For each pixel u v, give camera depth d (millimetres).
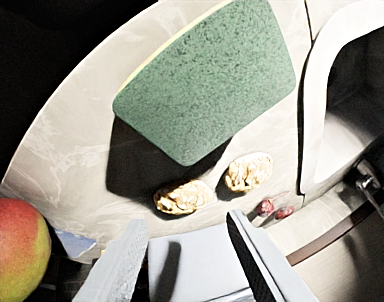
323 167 287
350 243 262
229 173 165
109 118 104
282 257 62
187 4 68
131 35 73
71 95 85
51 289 554
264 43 64
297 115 144
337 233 291
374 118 260
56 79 645
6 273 64
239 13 53
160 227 231
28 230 100
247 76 75
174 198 167
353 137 275
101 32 521
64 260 740
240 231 91
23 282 74
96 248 249
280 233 364
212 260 218
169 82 69
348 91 311
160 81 68
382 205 254
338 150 284
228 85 77
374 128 252
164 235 255
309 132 160
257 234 84
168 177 159
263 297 51
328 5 71
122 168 137
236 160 162
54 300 522
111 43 73
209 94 78
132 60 83
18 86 568
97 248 250
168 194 162
